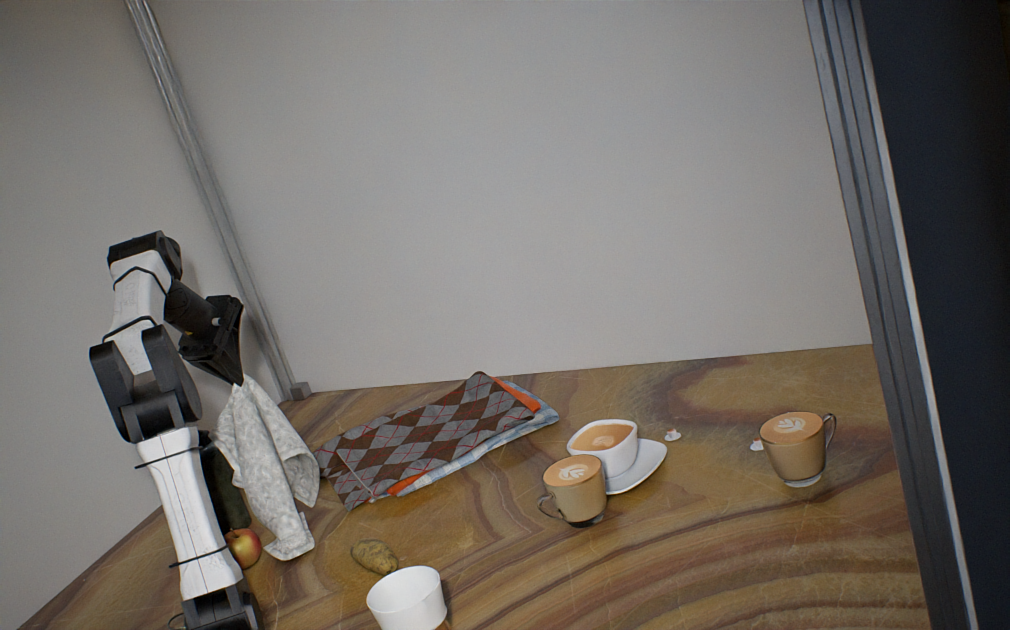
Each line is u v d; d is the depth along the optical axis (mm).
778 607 1307
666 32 1764
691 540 1481
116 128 2070
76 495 1917
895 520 1393
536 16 1837
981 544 978
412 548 1670
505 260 2053
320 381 2354
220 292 2258
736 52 1734
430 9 1906
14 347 1842
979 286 1127
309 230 2202
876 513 1418
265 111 2126
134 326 1411
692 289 1929
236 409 1737
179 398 1396
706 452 1677
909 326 840
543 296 2053
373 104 2027
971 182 1151
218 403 2223
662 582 1415
